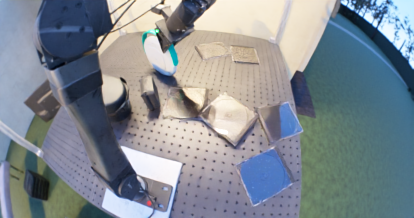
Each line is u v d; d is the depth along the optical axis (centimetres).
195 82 52.0
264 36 77.9
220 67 56.5
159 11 29.1
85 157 36.1
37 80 129.9
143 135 41.0
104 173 16.6
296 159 36.7
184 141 40.2
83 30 7.3
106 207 28.1
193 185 33.9
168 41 31.5
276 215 29.0
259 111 44.3
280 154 36.8
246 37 71.7
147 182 32.1
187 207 30.9
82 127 11.7
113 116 37.2
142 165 35.3
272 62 59.7
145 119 43.9
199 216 29.8
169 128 42.2
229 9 68.0
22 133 103.8
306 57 149.4
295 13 57.5
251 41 69.4
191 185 33.9
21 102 97.8
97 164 16.3
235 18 72.4
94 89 11.5
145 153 38.1
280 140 40.0
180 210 30.5
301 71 170.8
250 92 49.6
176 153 38.3
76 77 8.9
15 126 85.5
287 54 83.7
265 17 66.5
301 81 160.3
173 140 40.3
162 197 30.3
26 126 114.6
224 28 80.2
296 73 168.2
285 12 52.4
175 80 52.7
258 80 52.9
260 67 57.3
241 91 49.8
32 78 115.9
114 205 28.8
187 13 25.0
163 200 30.0
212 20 76.7
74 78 8.8
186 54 61.7
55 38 5.1
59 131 40.6
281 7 57.7
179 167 35.4
